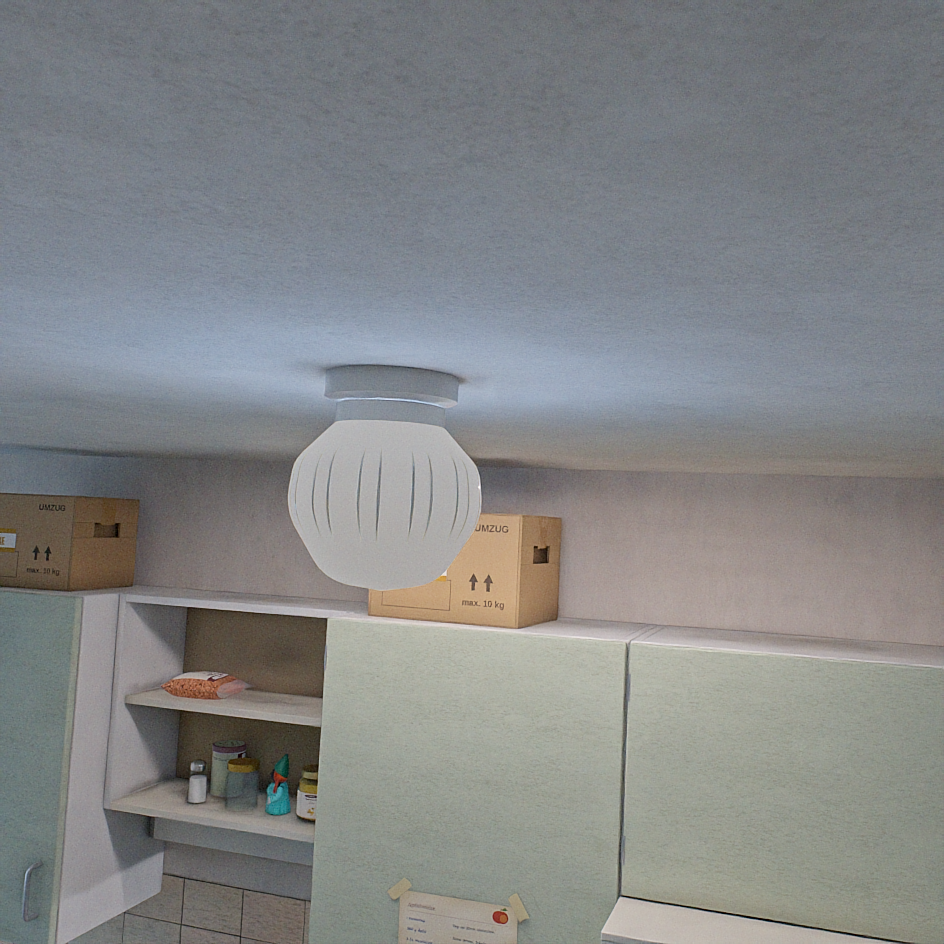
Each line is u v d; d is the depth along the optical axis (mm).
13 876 1901
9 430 1614
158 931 2171
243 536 2204
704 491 1892
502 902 1595
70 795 1907
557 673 1602
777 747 1485
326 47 244
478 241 406
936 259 402
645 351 638
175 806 1975
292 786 2099
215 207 377
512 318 555
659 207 353
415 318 567
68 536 2025
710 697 1522
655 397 856
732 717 1509
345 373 756
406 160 318
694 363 675
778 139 288
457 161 317
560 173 323
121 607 2023
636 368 707
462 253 425
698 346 613
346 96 272
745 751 1499
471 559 1730
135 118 294
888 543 1780
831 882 1444
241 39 242
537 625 1767
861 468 1590
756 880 1476
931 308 486
